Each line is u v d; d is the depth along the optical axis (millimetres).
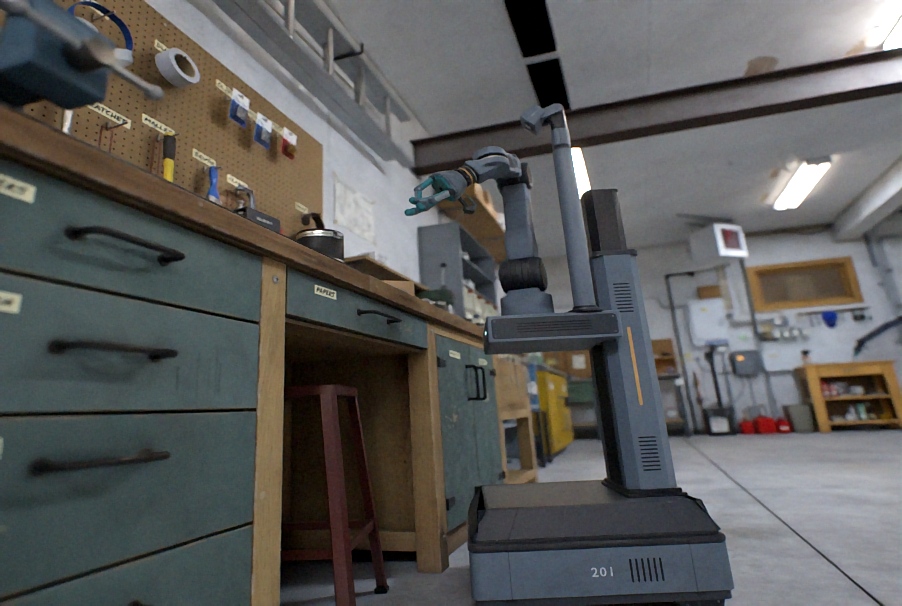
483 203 4309
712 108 3296
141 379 692
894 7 3158
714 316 7133
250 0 1912
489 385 2306
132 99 1488
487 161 1367
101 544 609
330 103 2562
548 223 6602
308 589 1424
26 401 558
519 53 3408
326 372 1849
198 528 739
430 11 3015
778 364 6804
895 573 1331
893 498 2252
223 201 1774
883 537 1662
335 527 1130
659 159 4998
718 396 6945
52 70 558
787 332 6850
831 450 4245
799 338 6886
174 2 1786
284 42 2133
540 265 1521
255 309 927
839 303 6840
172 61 1547
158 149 1547
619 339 1397
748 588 1275
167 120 1597
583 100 3969
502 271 1540
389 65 3465
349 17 3031
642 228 6963
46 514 559
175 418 732
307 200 2272
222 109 1843
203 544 743
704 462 3847
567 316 1345
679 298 7432
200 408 777
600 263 1465
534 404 4259
